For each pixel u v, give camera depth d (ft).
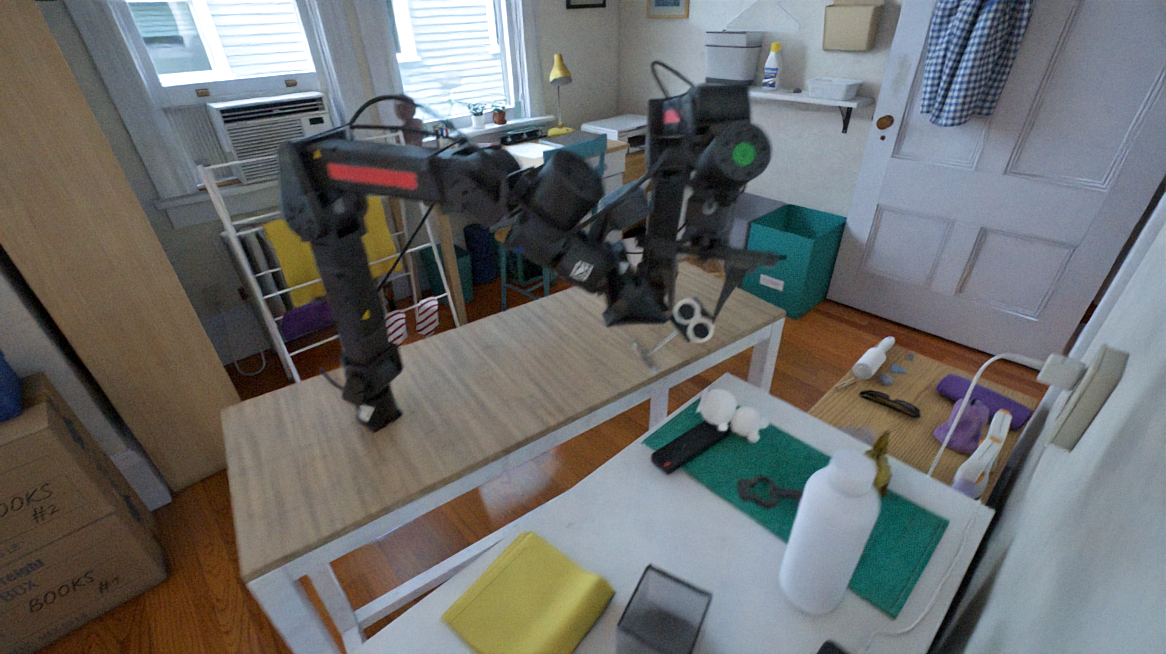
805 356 7.763
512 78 9.609
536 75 9.702
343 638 4.032
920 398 4.466
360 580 4.914
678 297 3.874
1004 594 1.740
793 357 7.749
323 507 2.330
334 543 2.257
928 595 2.027
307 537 2.200
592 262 1.808
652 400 5.327
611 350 3.313
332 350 8.205
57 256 4.461
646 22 10.113
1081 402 1.922
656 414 5.353
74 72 5.745
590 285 1.854
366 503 2.343
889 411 4.338
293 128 7.118
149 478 5.501
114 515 4.444
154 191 6.605
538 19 9.273
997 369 7.388
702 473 2.552
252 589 2.109
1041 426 4.313
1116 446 1.336
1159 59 5.429
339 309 2.325
